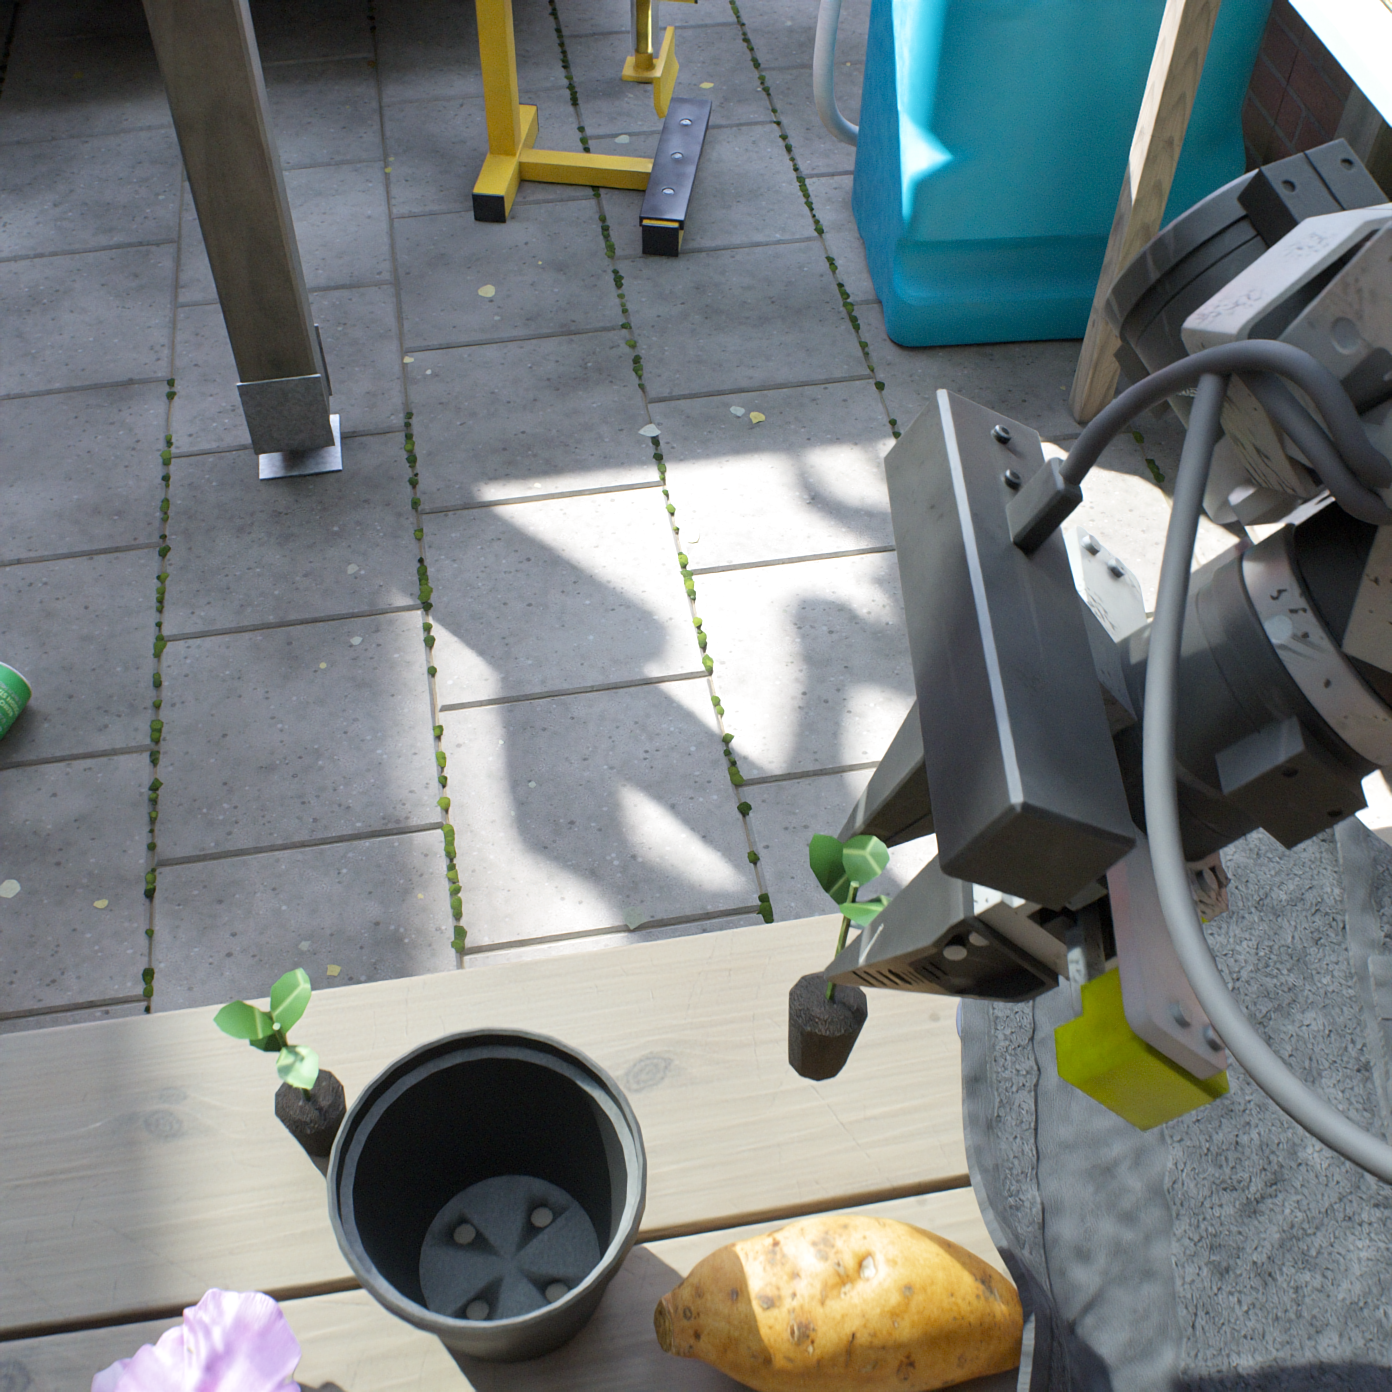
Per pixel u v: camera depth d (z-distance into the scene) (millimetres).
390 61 2519
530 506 1905
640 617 1799
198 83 1520
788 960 576
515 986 568
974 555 336
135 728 1693
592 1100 470
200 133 1561
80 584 1818
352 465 1945
